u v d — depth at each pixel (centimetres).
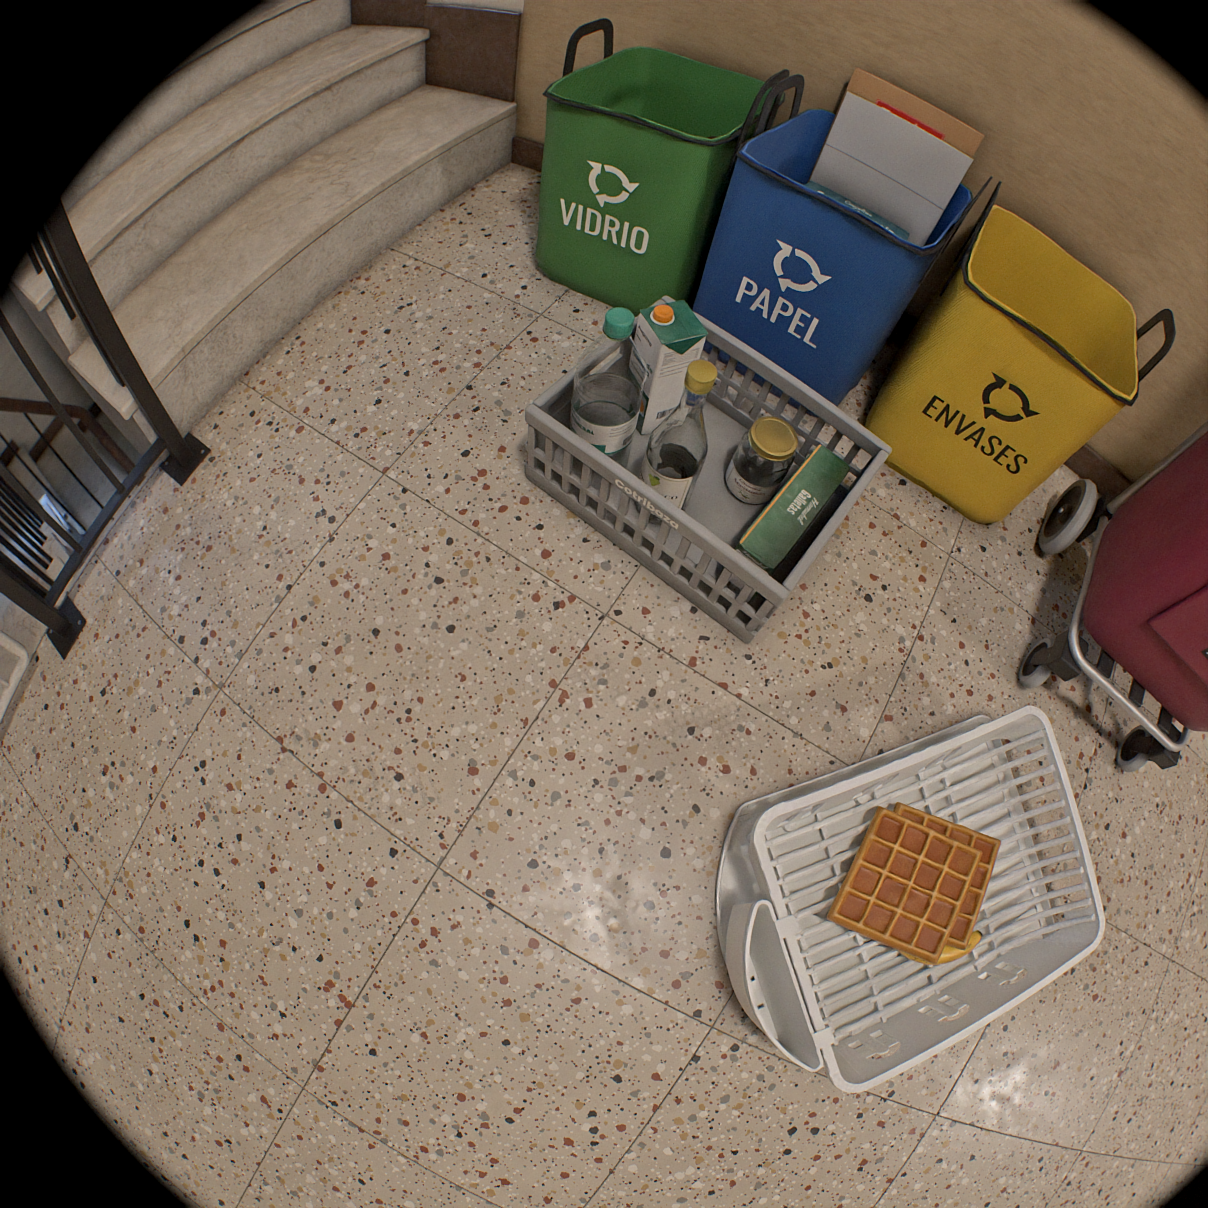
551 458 90.3
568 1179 67.8
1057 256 85.4
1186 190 61.1
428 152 101.3
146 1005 62.9
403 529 94.0
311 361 101.0
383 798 81.7
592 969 79.2
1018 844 93.5
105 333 58.1
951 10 58.8
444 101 108.8
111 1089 54.6
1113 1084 81.4
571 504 97.1
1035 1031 83.9
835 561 104.0
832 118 86.1
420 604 90.9
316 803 79.6
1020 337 76.1
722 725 92.6
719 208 95.2
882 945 85.6
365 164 97.8
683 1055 76.9
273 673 83.8
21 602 63.5
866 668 99.0
